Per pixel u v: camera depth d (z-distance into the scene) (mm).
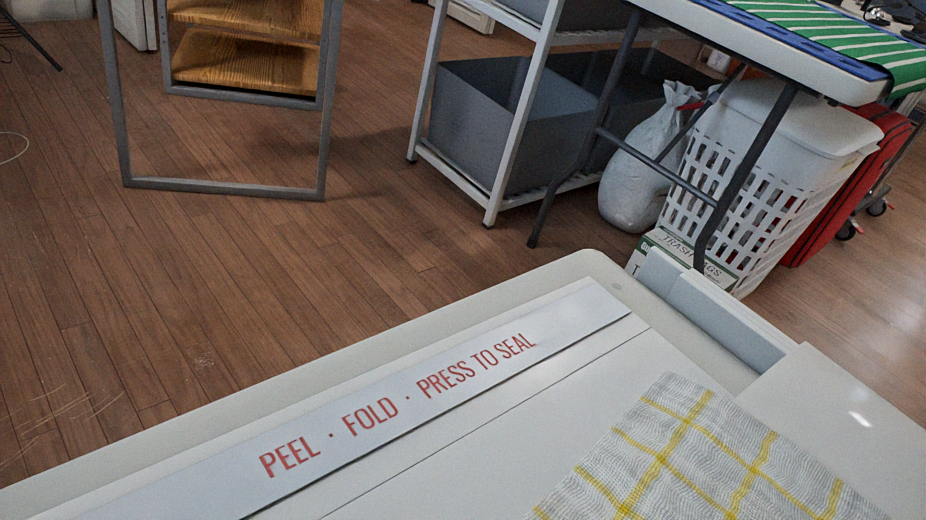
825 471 175
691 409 184
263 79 1955
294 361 1164
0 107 1605
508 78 1937
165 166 1566
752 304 1696
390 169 1816
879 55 1066
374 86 2270
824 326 1694
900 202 2628
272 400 220
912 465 190
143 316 1163
